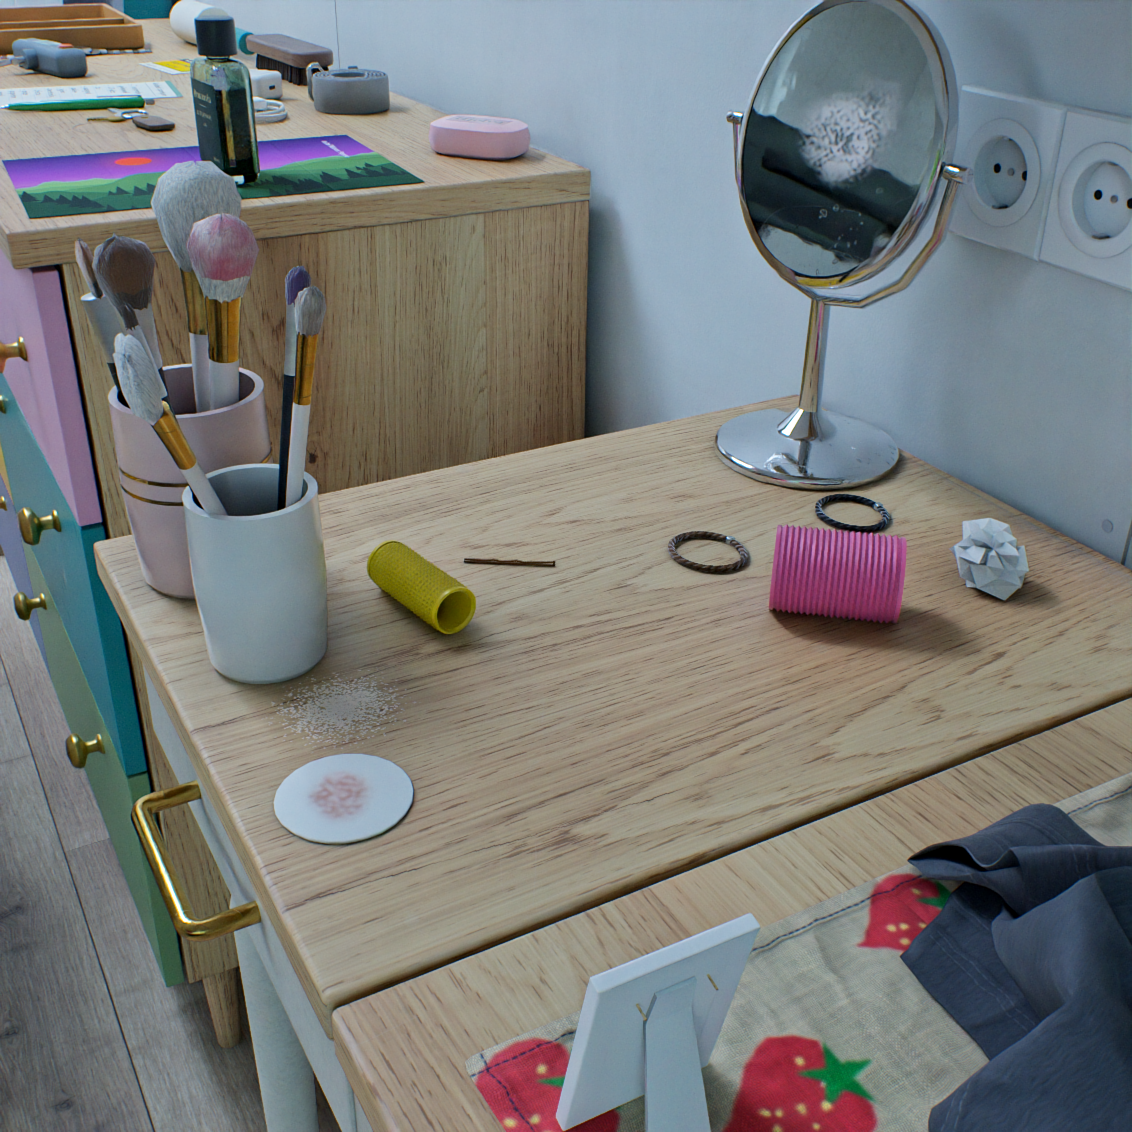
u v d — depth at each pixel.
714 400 1.035
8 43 1.611
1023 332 0.744
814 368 0.796
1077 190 0.682
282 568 0.566
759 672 0.607
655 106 1.015
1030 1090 0.370
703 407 1.052
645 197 1.057
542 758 0.548
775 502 0.765
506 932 0.461
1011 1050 0.376
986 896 0.471
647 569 0.692
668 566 0.695
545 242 1.101
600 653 0.619
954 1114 0.378
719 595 0.669
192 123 1.244
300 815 0.511
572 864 0.491
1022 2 0.694
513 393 1.150
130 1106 1.289
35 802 1.695
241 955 0.837
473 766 0.542
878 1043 0.417
